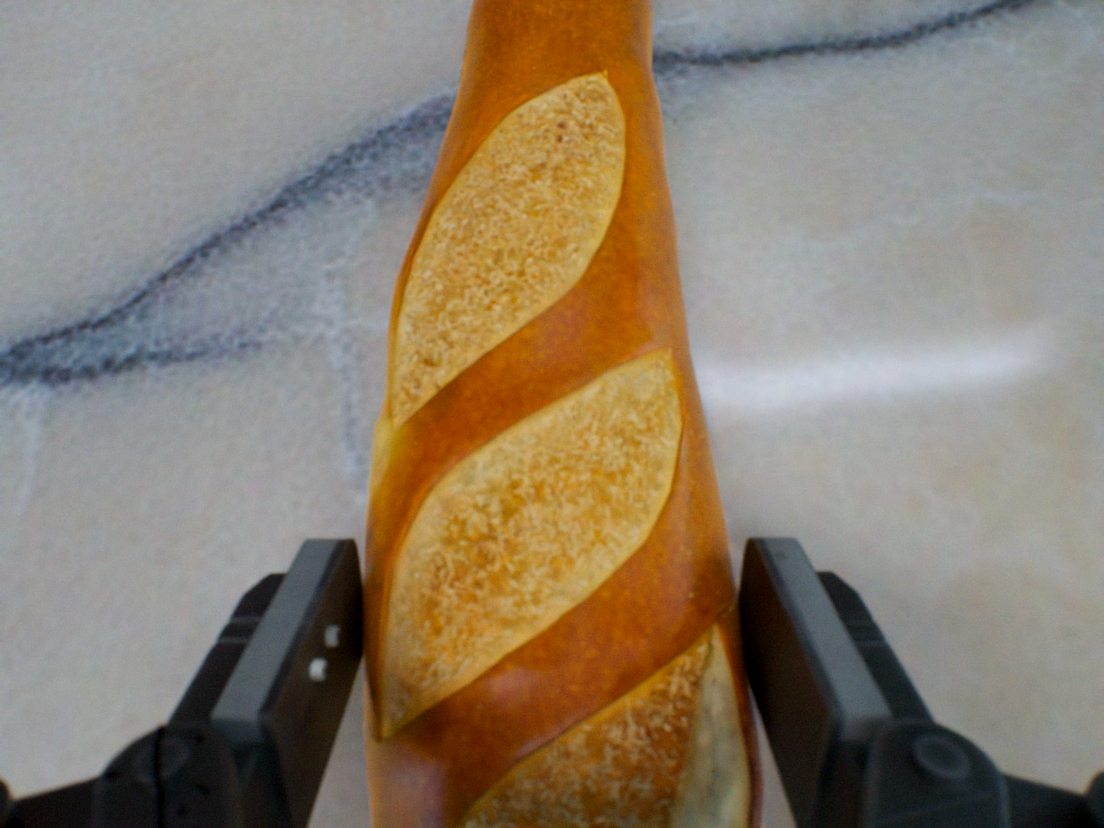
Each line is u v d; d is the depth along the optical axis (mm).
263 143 189
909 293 166
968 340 161
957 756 72
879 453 153
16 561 154
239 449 160
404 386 121
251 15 204
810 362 161
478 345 117
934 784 70
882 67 188
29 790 139
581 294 120
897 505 150
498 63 146
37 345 171
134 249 179
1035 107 182
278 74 196
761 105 186
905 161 178
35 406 166
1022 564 145
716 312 166
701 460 119
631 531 106
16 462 162
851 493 151
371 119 190
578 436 111
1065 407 155
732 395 159
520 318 118
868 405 157
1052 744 134
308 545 108
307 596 98
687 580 108
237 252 178
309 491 156
